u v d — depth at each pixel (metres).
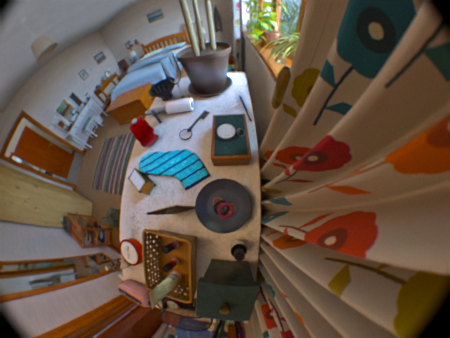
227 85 0.474
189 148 0.372
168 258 0.247
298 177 0.165
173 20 1.445
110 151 1.667
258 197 0.298
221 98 0.447
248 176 0.322
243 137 0.309
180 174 0.333
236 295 0.114
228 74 0.524
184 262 0.242
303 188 0.205
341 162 0.091
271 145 0.304
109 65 1.913
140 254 0.230
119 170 1.481
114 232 1.115
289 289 0.085
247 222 0.277
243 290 0.118
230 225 0.267
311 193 0.098
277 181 0.208
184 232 0.280
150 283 0.172
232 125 0.326
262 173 0.331
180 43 1.981
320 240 0.066
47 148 0.921
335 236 0.054
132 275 0.215
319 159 0.102
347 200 0.074
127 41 1.620
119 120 1.756
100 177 1.485
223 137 0.303
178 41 2.060
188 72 0.355
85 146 1.838
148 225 0.291
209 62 0.305
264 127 0.669
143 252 0.196
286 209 0.256
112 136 1.820
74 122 1.262
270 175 0.339
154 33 1.685
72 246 0.435
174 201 0.314
